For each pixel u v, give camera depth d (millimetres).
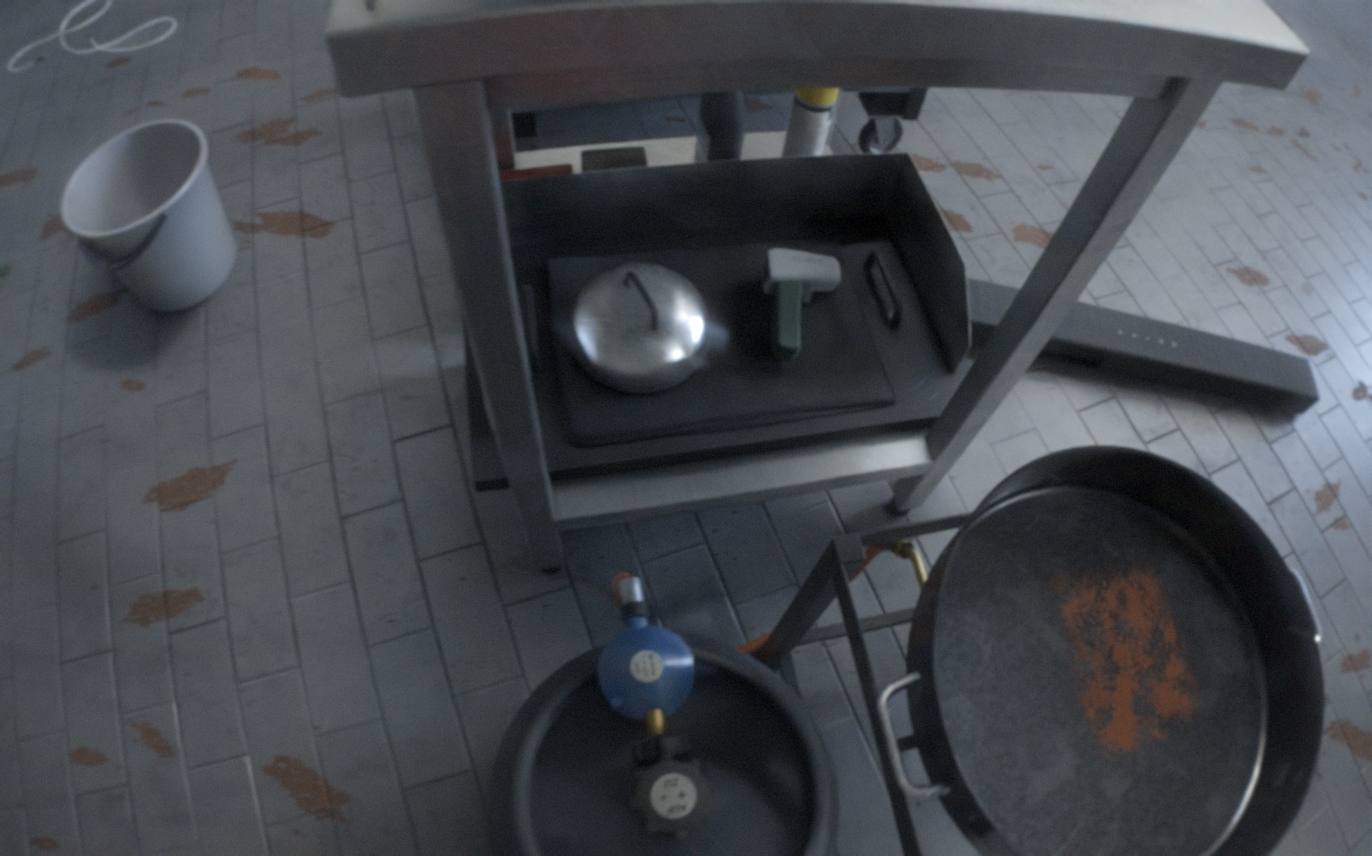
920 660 529
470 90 397
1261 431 1294
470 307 556
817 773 542
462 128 418
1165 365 1269
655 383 948
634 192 1024
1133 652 577
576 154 1219
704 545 1118
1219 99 1859
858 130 1589
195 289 1232
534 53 354
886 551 1132
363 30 321
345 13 326
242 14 1720
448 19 327
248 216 1369
